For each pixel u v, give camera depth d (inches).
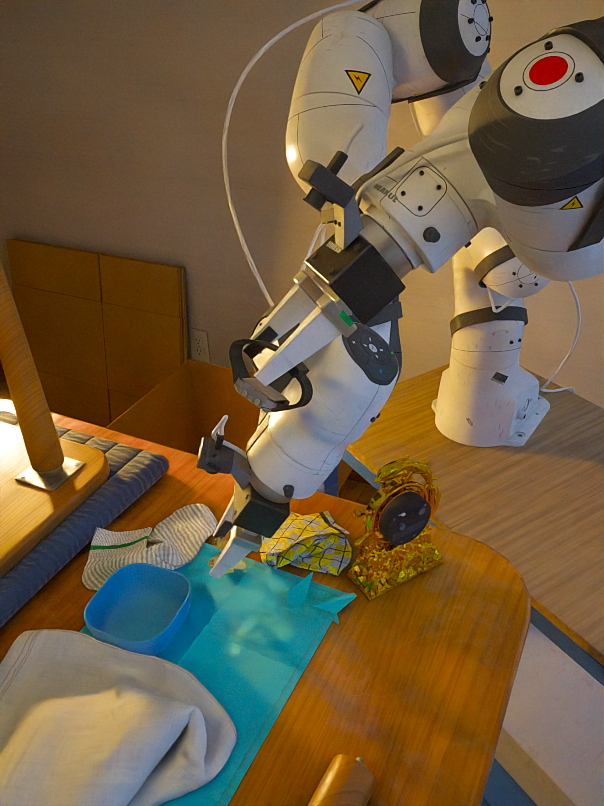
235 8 63.02
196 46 66.62
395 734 25.11
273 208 71.77
